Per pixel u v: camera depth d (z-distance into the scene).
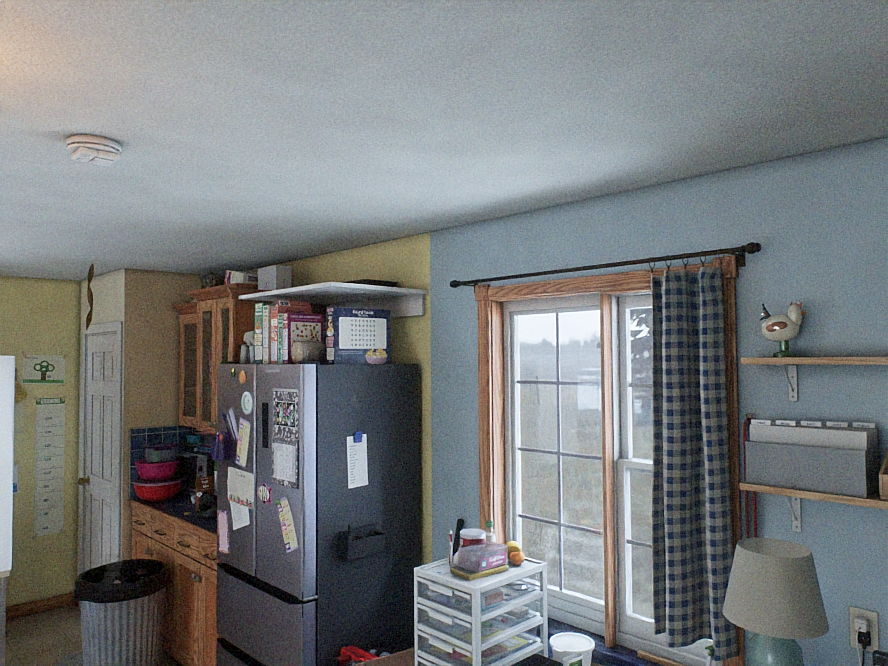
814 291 1.983
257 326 3.228
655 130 1.787
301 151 1.944
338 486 2.859
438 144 1.890
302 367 2.757
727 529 2.068
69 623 4.606
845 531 1.911
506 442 2.937
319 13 1.168
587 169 2.154
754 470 1.944
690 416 2.182
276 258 4.011
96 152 1.804
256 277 3.996
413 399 3.173
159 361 4.521
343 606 2.858
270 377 2.937
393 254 3.412
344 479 2.882
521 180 2.282
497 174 2.205
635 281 2.391
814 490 1.828
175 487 4.266
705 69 1.408
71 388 5.012
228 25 1.207
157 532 3.962
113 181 2.255
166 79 1.438
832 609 1.931
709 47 1.308
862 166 1.899
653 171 2.184
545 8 1.157
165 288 4.565
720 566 2.053
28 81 1.442
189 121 1.692
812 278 1.988
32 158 1.992
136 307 4.428
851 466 1.765
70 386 5.008
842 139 1.874
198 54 1.321
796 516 2.002
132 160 2.019
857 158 1.909
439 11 1.164
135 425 4.399
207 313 4.311
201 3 1.132
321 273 3.886
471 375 2.995
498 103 1.588
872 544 1.863
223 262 4.159
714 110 1.644
